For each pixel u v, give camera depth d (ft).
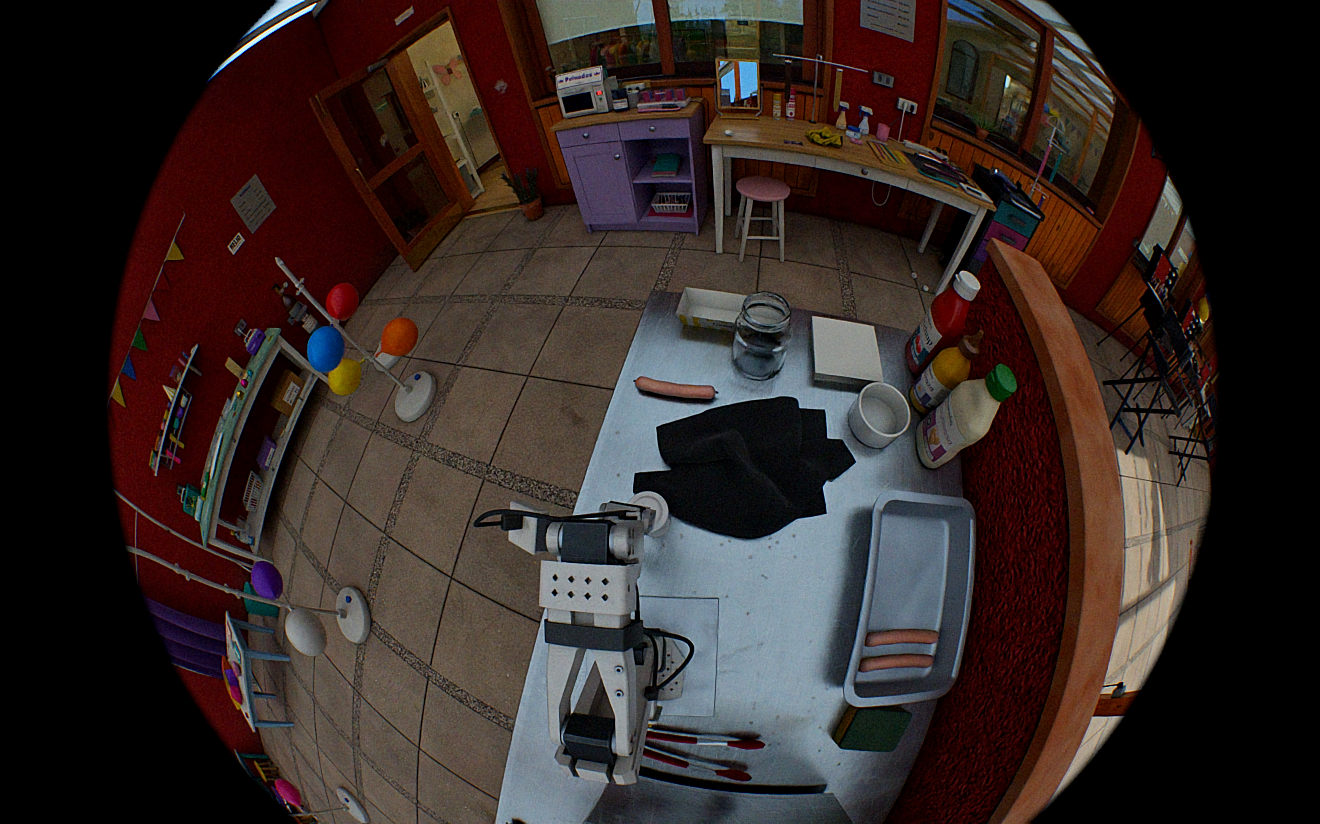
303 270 5.636
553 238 7.537
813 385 1.684
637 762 0.442
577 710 0.572
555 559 4.046
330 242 6.302
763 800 0.670
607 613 0.529
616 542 0.609
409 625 3.586
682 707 1.016
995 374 0.867
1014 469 0.937
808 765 0.794
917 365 1.568
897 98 3.699
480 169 11.625
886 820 0.450
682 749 0.929
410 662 3.268
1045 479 0.721
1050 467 0.703
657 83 4.896
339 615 3.210
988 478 1.121
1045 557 0.603
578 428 4.935
